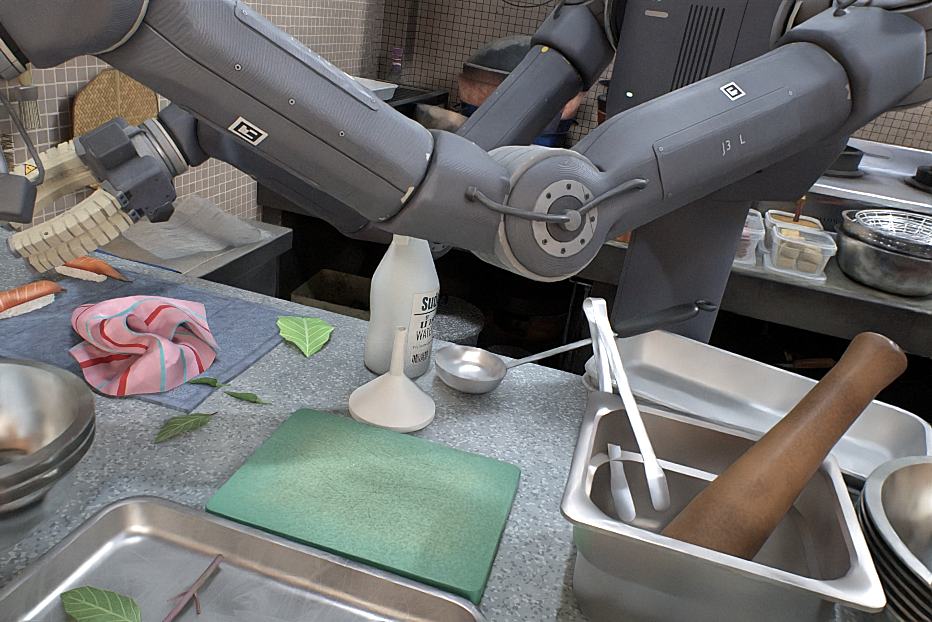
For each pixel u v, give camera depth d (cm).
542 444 65.3
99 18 39.9
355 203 51.7
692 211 96.2
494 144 103.2
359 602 45.2
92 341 64.0
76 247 72.3
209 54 43.1
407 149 49.9
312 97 46.2
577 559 46.8
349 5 217.4
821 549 46.1
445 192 51.2
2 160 41.2
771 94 61.9
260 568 46.6
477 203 52.5
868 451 69.5
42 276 82.6
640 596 43.2
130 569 45.4
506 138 103.4
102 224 73.5
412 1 242.7
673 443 53.8
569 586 49.6
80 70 124.6
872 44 64.8
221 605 43.9
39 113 113.7
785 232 170.1
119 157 72.0
